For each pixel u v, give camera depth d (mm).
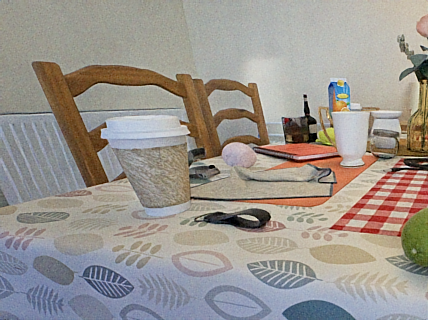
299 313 283
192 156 595
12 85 1228
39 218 408
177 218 413
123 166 387
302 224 394
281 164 741
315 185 555
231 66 1914
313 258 306
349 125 657
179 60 1882
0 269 393
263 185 555
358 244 338
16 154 1207
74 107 689
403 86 1662
